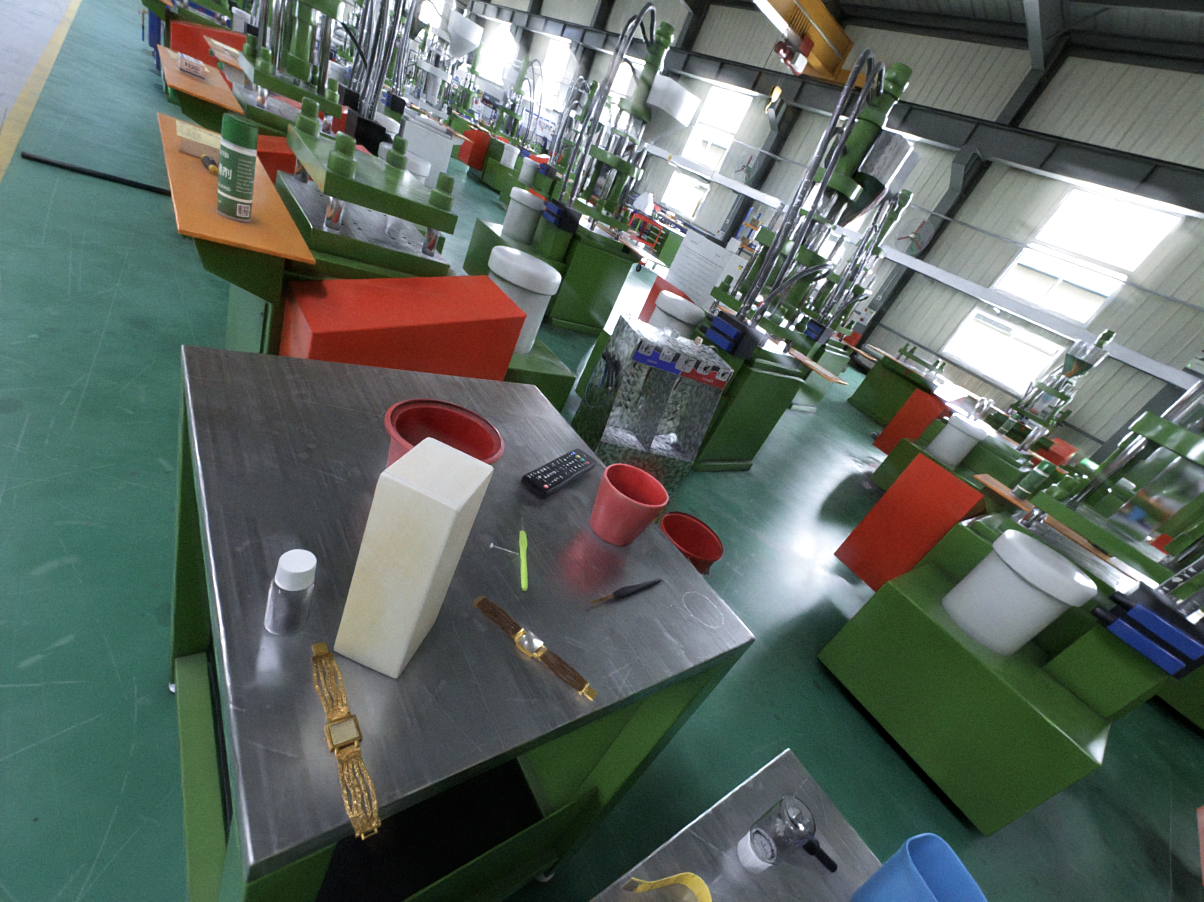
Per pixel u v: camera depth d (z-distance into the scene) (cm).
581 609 65.7
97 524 132.4
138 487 146.0
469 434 77.1
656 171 1724.9
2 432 142.4
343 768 40.7
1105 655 167.4
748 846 47.3
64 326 186.7
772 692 186.6
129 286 223.9
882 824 159.7
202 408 66.5
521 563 67.2
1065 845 186.7
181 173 131.9
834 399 718.3
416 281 150.7
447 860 94.1
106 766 96.0
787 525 309.9
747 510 303.4
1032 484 247.6
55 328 183.9
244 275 121.9
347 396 82.4
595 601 67.0
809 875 49.8
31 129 314.4
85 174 295.4
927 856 47.7
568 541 76.0
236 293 177.7
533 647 56.9
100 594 119.3
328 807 38.3
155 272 241.9
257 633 46.3
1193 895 194.1
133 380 179.1
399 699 46.8
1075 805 207.8
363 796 39.6
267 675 43.9
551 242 401.5
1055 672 176.4
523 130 2295.7
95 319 196.9
